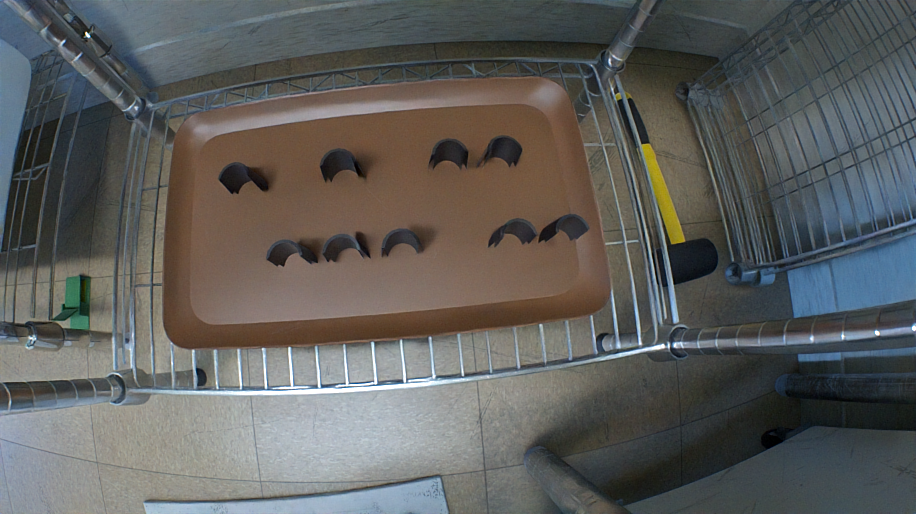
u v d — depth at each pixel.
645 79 0.609
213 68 0.598
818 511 0.197
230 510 0.447
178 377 0.434
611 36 0.602
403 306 0.342
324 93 0.372
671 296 0.348
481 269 0.349
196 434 0.481
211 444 0.479
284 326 0.335
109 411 0.483
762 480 0.304
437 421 0.491
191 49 0.540
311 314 0.340
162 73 0.576
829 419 0.404
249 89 0.600
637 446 0.478
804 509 0.212
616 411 0.490
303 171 0.369
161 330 0.514
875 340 0.121
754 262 0.536
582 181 0.358
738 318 0.516
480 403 0.496
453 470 0.476
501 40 0.621
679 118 0.593
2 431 0.460
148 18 0.462
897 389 0.244
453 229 0.356
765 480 0.301
